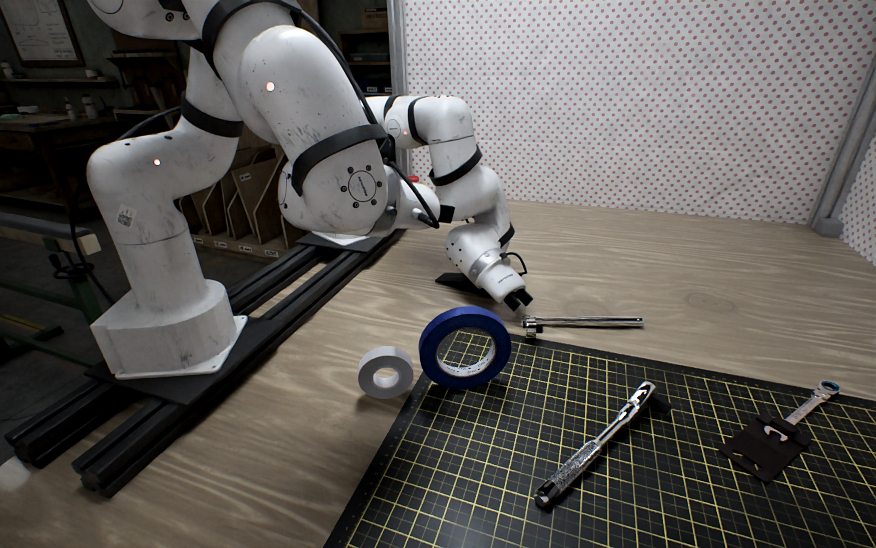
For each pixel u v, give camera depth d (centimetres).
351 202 35.1
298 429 52.1
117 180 45.4
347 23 279.7
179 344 53.1
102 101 372.6
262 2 34.3
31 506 43.7
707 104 105.5
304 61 32.1
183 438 51.2
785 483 44.3
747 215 112.9
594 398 55.6
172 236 50.7
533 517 41.5
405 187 44.4
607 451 48.2
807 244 98.4
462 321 52.5
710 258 92.7
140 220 47.7
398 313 75.1
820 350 64.0
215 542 40.1
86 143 366.9
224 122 53.3
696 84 104.5
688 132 109.3
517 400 55.5
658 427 51.1
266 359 64.3
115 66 372.2
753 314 72.9
